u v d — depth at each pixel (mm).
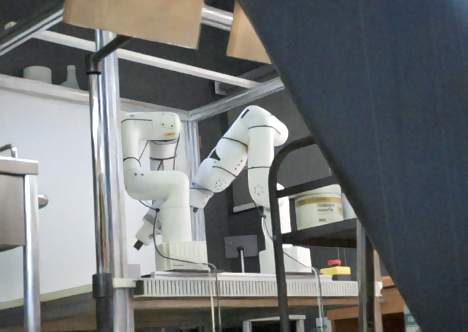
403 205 389
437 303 368
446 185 374
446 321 364
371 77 416
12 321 2392
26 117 3003
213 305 2278
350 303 2681
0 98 2947
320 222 1736
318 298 2478
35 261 1191
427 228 378
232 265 4344
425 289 374
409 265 382
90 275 3050
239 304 2346
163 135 2449
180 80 4375
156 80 4260
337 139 427
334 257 3878
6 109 2954
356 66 424
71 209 3052
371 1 424
